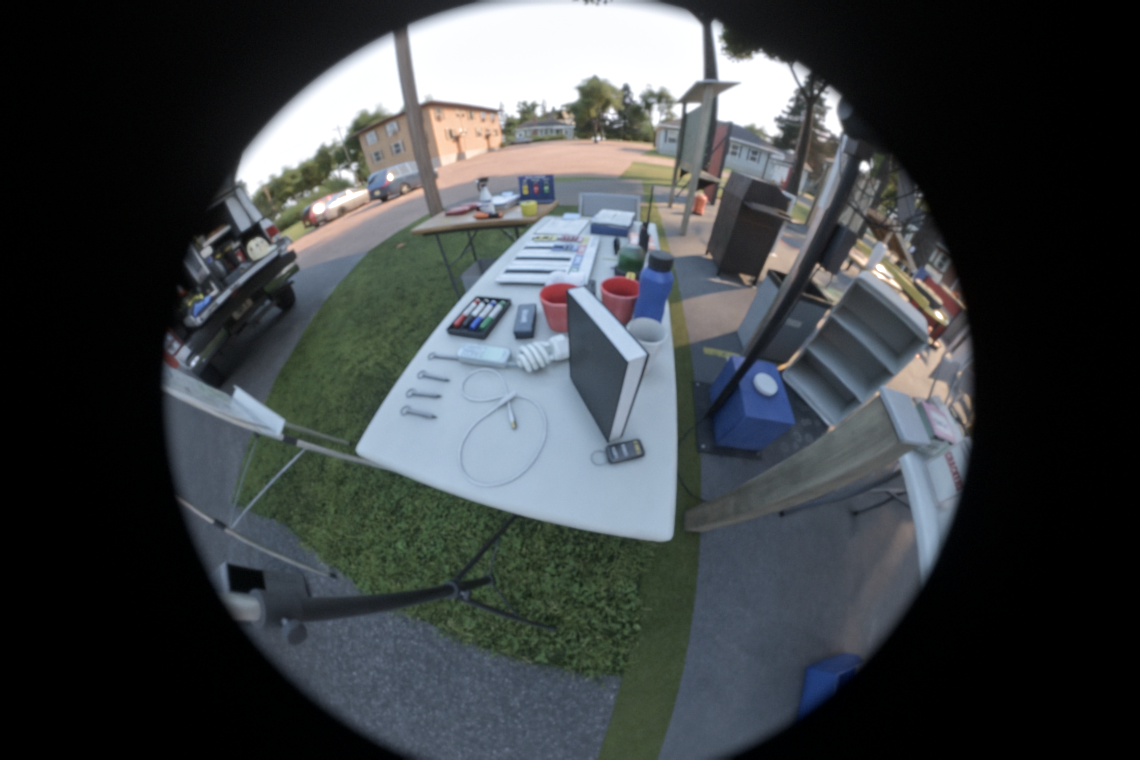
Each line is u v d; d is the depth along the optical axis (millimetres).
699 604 752
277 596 110
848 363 1100
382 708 415
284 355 1851
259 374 1708
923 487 273
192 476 885
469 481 401
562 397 501
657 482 391
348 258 3535
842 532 797
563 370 544
